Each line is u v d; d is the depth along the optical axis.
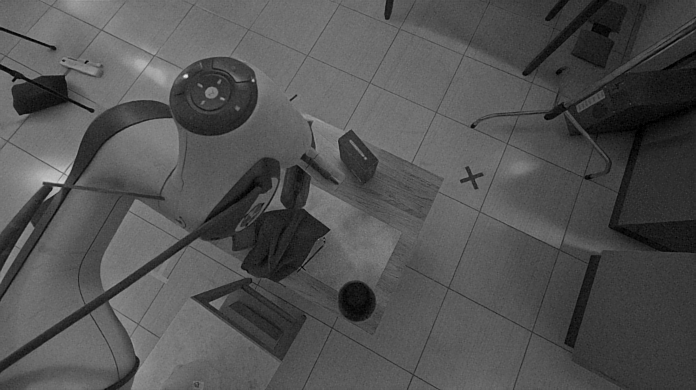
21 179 1.515
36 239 0.232
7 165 1.535
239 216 0.246
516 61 1.630
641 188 1.290
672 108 1.233
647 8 1.680
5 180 1.515
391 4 1.597
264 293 1.353
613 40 1.652
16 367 0.200
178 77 0.203
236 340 0.837
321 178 0.396
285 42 1.691
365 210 0.832
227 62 0.207
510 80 1.601
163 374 0.819
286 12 1.744
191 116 0.195
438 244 1.392
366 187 0.849
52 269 0.234
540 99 1.569
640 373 0.938
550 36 1.666
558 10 1.606
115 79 1.653
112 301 1.358
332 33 1.701
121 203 0.276
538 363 1.259
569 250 1.373
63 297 0.237
